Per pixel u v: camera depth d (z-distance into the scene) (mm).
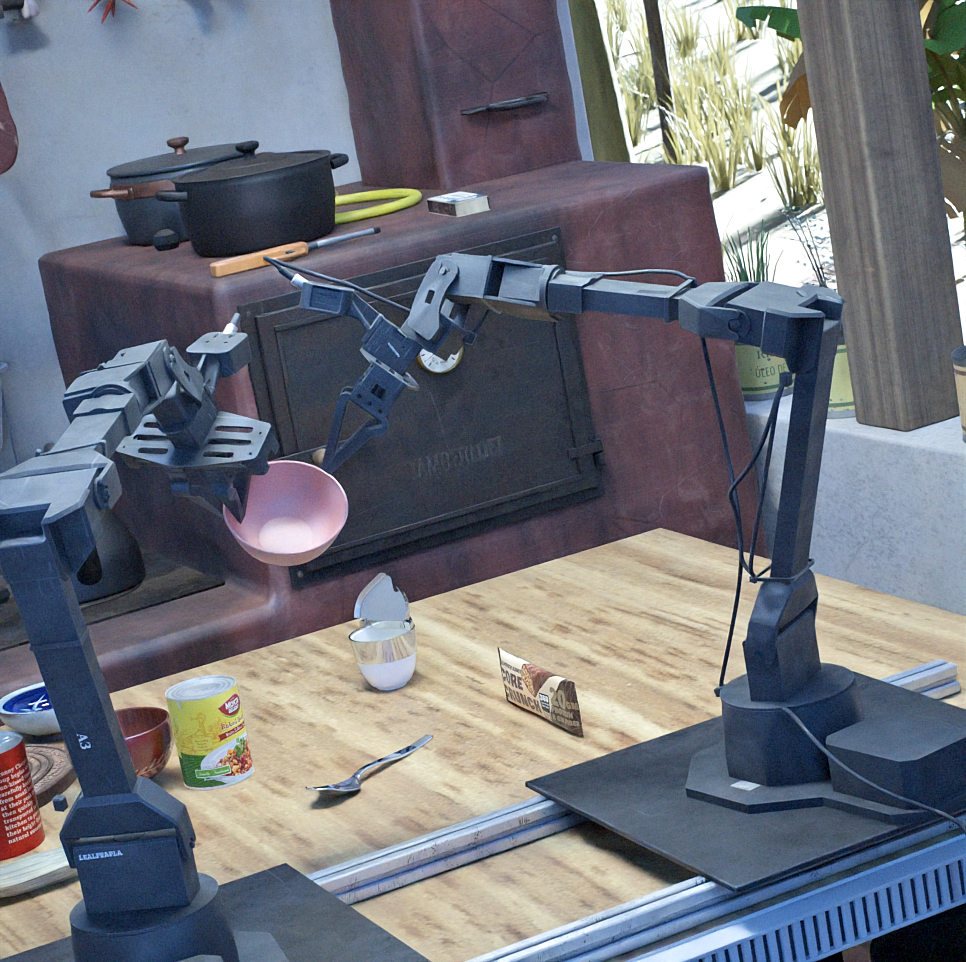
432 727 2866
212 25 4194
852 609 3022
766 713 2383
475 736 2813
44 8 4063
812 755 2383
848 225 3681
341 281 2475
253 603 3593
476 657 3087
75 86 4102
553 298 2408
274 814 2683
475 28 4011
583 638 3089
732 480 2383
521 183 3955
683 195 3798
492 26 4022
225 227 3680
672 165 3861
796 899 2261
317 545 2502
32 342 4123
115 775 2119
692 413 3850
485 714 2878
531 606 3254
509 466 3695
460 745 2793
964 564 3598
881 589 3792
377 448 3596
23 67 4060
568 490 3745
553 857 2442
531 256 3668
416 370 3608
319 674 3127
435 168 4029
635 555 3400
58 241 4122
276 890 2379
